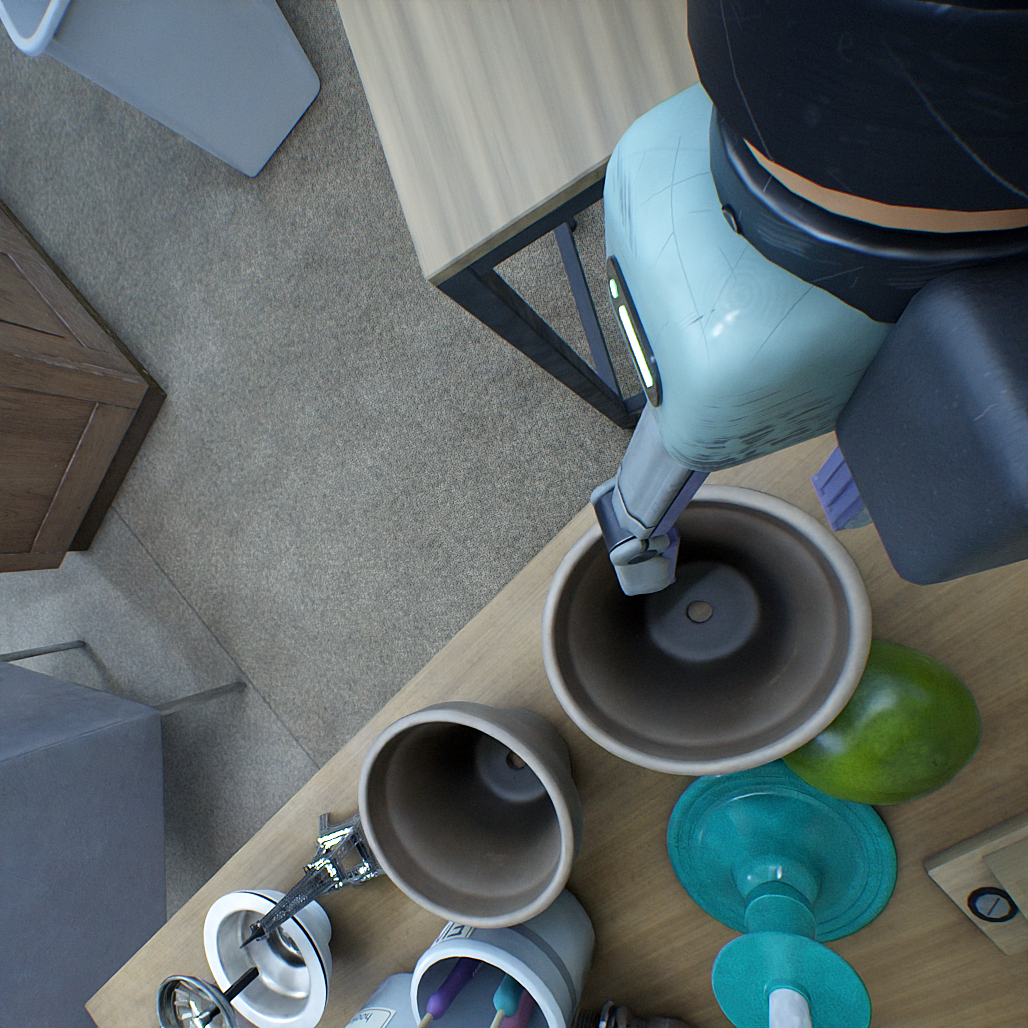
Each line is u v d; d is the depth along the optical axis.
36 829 1.162
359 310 1.291
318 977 0.434
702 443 0.071
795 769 0.273
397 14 0.378
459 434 1.244
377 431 1.327
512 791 0.392
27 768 1.128
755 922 0.264
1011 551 0.055
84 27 0.940
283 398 1.421
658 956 0.375
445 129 0.378
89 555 1.849
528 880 0.320
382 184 1.217
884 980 0.320
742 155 0.053
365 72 0.394
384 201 1.221
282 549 1.508
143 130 1.456
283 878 0.513
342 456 1.379
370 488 1.362
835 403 0.066
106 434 1.515
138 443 1.646
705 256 0.059
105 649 1.901
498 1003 0.312
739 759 0.240
